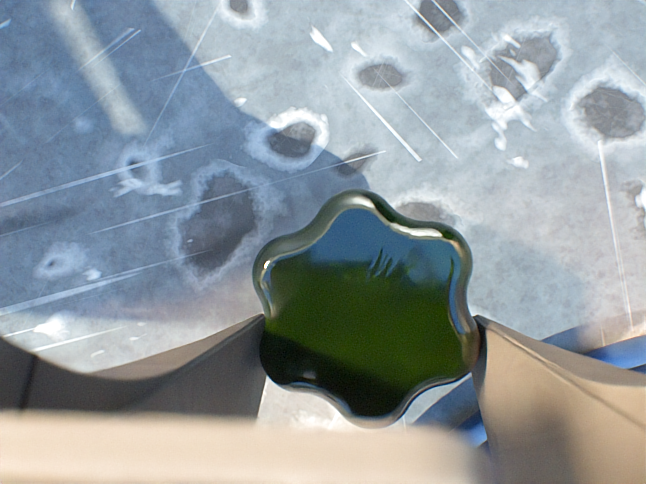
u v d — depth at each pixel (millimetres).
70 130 173
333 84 161
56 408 54
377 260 122
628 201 150
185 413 86
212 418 100
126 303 171
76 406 57
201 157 167
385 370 122
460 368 120
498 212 155
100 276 172
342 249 123
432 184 157
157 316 169
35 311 175
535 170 153
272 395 164
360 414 123
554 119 152
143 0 169
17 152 176
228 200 166
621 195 150
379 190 159
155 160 169
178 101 168
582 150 151
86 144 172
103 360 172
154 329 170
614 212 150
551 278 153
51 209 174
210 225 167
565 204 152
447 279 120
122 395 67
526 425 98
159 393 76
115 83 171
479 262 155
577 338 152
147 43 169
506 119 154
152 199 169
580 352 152
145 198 170
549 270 153
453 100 156
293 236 127
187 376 86
